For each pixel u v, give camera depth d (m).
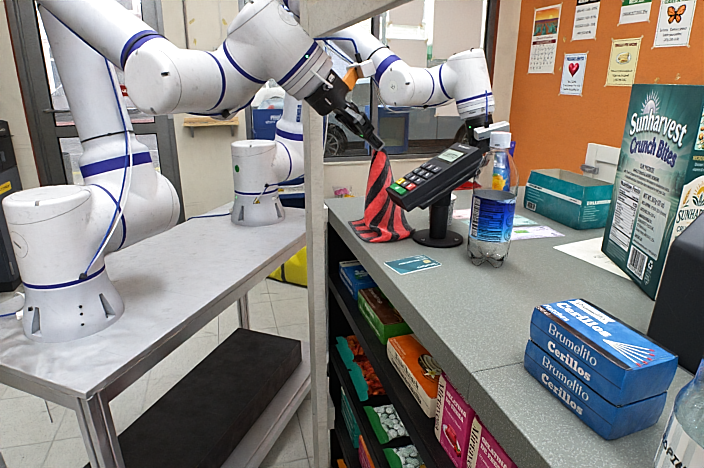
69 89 0.927
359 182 3.616
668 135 0.599
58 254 0.825
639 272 0.663
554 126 3.279
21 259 0.821
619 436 0.375
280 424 1.500
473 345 0.518
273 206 1.585
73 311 0.861
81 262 0.860
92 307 0.886
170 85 0.628
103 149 0.947
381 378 0.810
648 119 0.654
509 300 0.625
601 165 2.407
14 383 0.792
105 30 0.676
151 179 1.014
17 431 1.608
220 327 2.353
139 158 0.987
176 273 1.176
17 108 2.786
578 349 0.395
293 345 1.760
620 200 0.736
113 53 0.683
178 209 1.081
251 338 1.805
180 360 2.067
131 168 0.944
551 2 3.170
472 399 0.470
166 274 1.169
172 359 2.074
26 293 0.855
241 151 1.495
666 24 2.338
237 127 3.215
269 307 2.567
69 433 1.611
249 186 1.531
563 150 3.213
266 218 1.563
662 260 0.602
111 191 0.939
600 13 2.761
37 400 1.776
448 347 0.516
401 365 0.781
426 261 0.758
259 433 1.445
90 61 0.923
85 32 0.695
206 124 3.028
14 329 0.896
